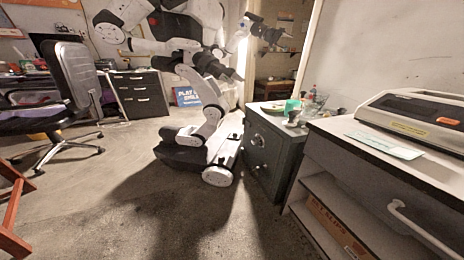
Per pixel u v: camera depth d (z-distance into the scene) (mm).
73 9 1613
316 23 915
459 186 259
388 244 441
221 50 969
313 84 1037
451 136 326
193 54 620
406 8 577
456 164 312
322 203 564
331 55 881
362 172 369
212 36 797
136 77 1731
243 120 1000
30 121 1008
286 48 2570
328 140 440
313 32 944
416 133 374
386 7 627
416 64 582
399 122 400
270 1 2210
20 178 899
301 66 1086
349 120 510
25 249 660
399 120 399
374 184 349
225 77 581
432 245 279
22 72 1537
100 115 1261
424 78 570
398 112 411
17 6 1482
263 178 936
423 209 280
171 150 1166
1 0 1423
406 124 388
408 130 386
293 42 2680
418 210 287
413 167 301
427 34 543
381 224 493
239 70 2148
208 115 940
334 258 587
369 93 744
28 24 1564
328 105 964
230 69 623
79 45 1048
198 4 613
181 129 1186
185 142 1124
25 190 943
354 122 496
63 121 1053
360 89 777
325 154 460
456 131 325
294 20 2477
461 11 473
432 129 349
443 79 530
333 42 856
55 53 833
